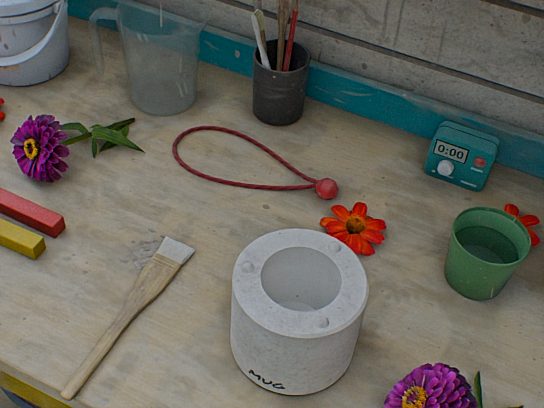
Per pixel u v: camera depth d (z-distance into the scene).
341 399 0.755
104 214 0.915
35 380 0.755
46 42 1.013
